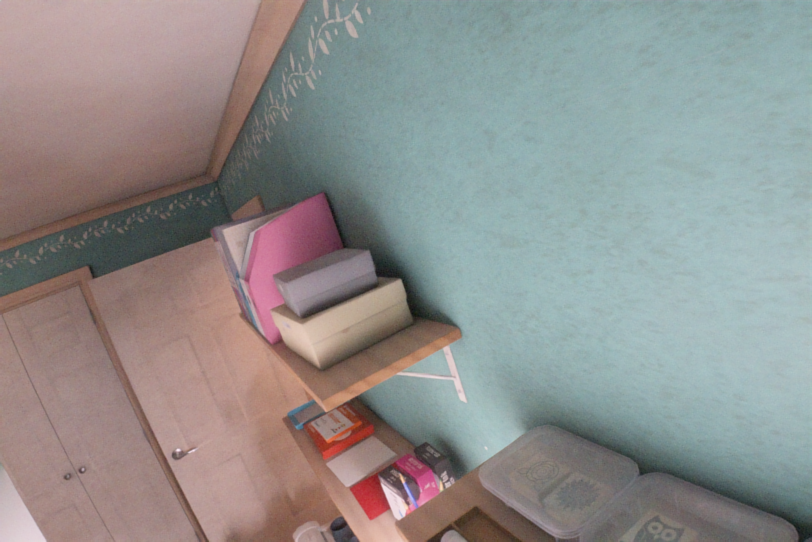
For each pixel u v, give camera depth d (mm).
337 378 720
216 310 2562
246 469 2609
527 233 536
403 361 716
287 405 2737
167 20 813
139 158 1808
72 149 1343
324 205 1101
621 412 502
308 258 1081
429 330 797
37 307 2460
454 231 672
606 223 433
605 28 362
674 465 457
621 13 346
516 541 489
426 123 636
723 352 370
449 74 556
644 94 355
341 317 785
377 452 1244
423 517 586
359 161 878
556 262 511
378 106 737
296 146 1191
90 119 1157
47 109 976
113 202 2619
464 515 548
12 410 2373
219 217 2948
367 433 1353
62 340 2519
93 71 893
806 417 320
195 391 2493
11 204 1684
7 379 2368
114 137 1400
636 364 460
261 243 1033
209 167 2618
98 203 2465
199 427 2493
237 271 1273
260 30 997
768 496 367
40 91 873
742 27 276
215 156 2332
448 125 594
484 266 637
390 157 763
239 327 2622
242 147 1819
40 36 680
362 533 954
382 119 741
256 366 2660
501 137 516
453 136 593
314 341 760
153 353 2400
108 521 2580
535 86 448
